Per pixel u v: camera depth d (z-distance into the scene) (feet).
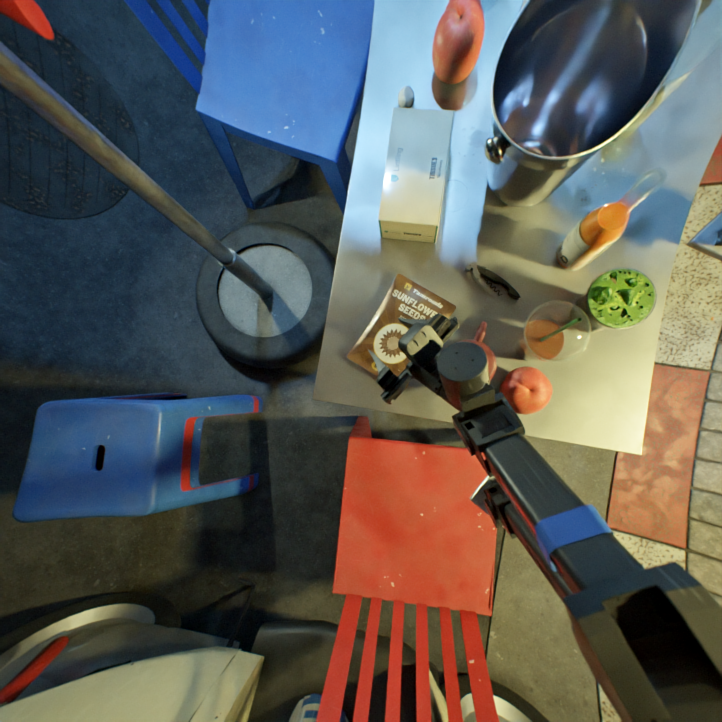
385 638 3.809
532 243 2.421
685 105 2.417
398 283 2.410
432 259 2.457
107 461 3.148
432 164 2.266
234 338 4.490
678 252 4.667
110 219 5.175
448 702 2.570
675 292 4.636
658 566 1.011
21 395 5.077
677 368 4.573
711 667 1.043
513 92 2.124
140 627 4.190
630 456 4.535
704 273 4.633
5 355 5.121
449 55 2.329
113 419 3.170
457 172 2.485
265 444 4.838
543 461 1.387
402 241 2.478
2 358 5.120
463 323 2.414
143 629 4.164
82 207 5.191
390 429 4.745
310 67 3.631
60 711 3.018
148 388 4.990
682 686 1.033
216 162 5.141
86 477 3.148
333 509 4.723
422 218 2.250
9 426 5.055
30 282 5.171
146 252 5.120
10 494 4.992
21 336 5.130
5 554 4.941
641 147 2.417
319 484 4.756
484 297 2.417
